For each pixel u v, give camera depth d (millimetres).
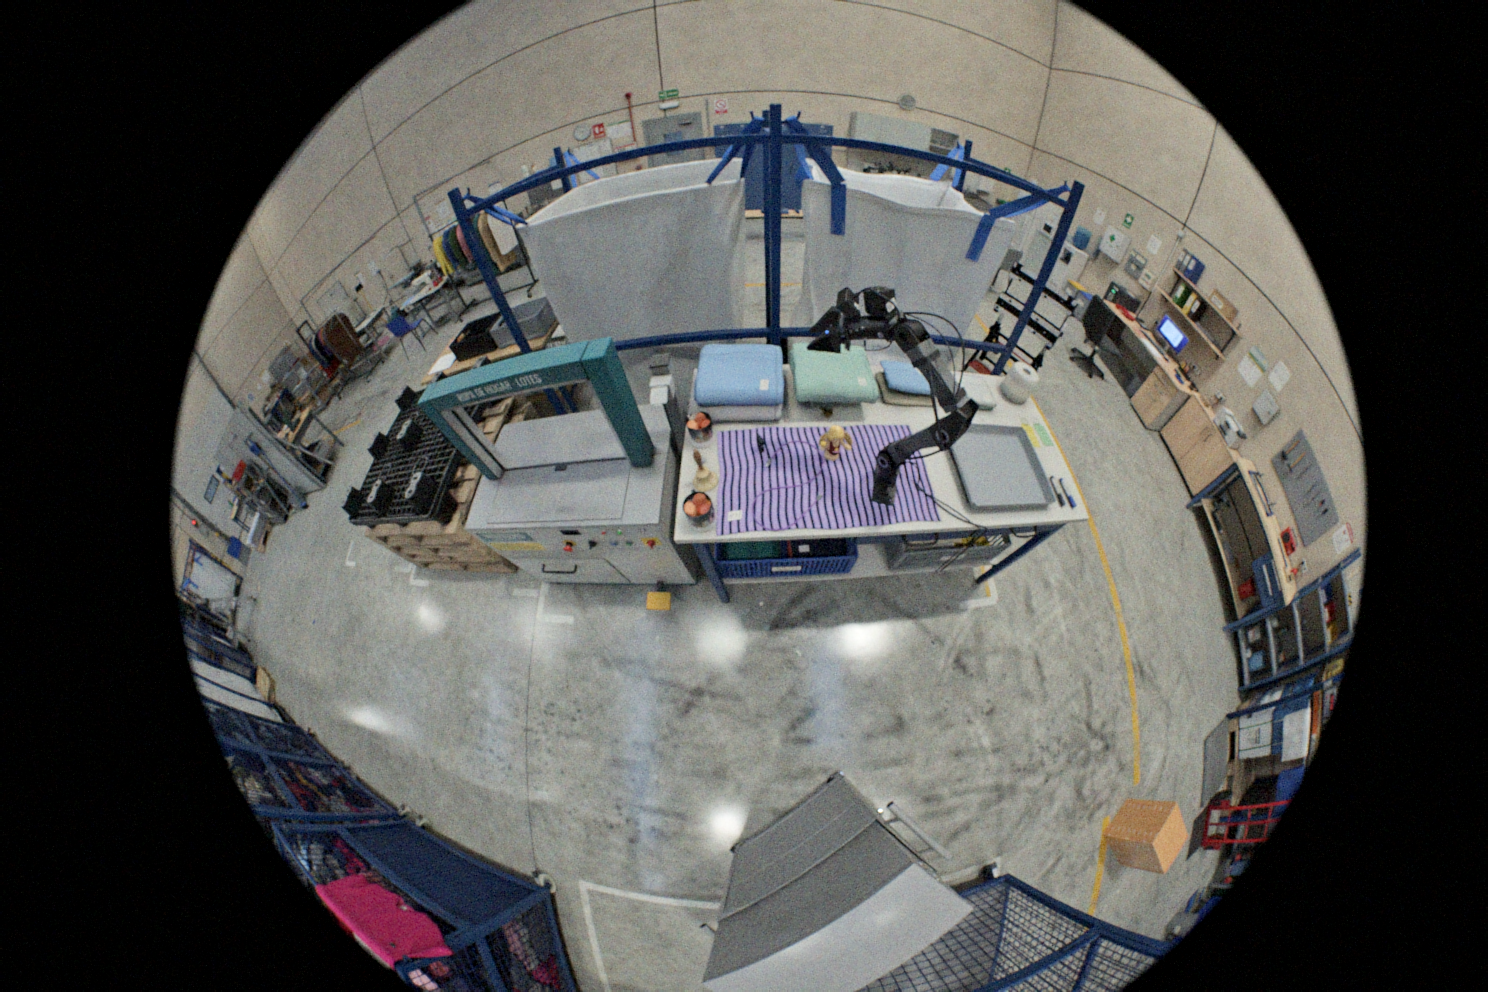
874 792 1377
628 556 1464
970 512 1095
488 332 1775
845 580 1922
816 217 1180
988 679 1617
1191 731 1114
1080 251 3108
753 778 1435
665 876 1139
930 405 1313
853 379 1172
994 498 1116
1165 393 2177
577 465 1327
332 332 2363
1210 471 1821
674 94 2833
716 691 1649
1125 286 2683
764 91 2929
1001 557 1957
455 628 1732
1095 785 1174
